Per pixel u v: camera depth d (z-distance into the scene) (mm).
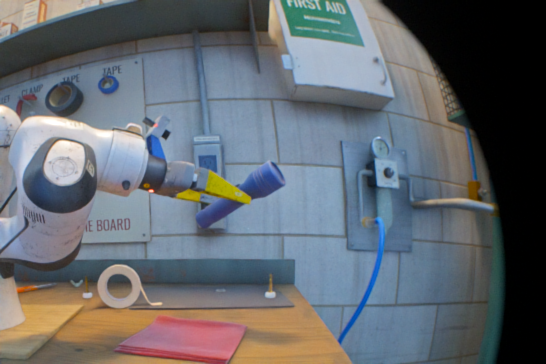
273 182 449
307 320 560
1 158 493
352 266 850
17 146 395
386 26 619
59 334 563
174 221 989
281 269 899
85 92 983
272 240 915
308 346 440
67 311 683
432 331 774
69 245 439
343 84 643
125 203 1008
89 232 1057
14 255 450
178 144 946
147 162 455
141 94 934
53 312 677
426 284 767
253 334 516
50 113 1029
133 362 438
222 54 850
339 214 839
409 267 784
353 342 879
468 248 680
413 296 790
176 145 948
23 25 841
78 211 377
